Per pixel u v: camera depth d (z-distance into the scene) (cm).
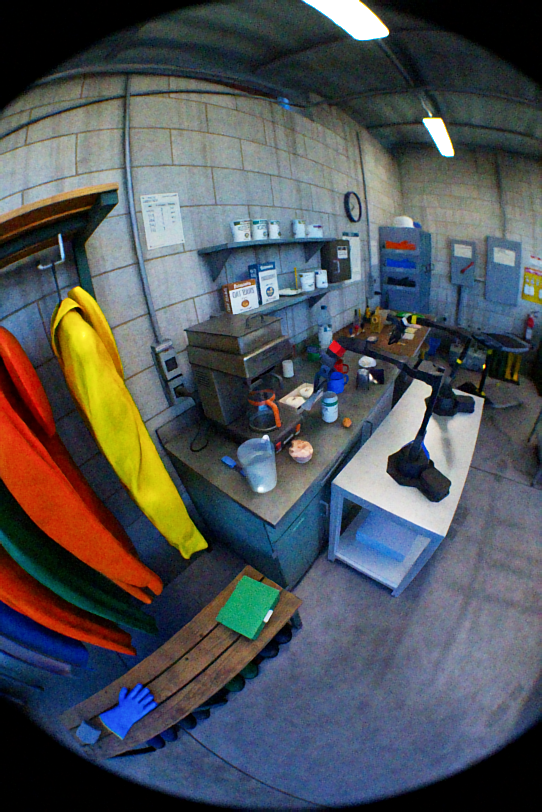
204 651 62.9
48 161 32.4
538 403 228.1
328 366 94.5
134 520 103.7
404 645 85.7
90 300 42.2
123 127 45.1
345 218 177.4
